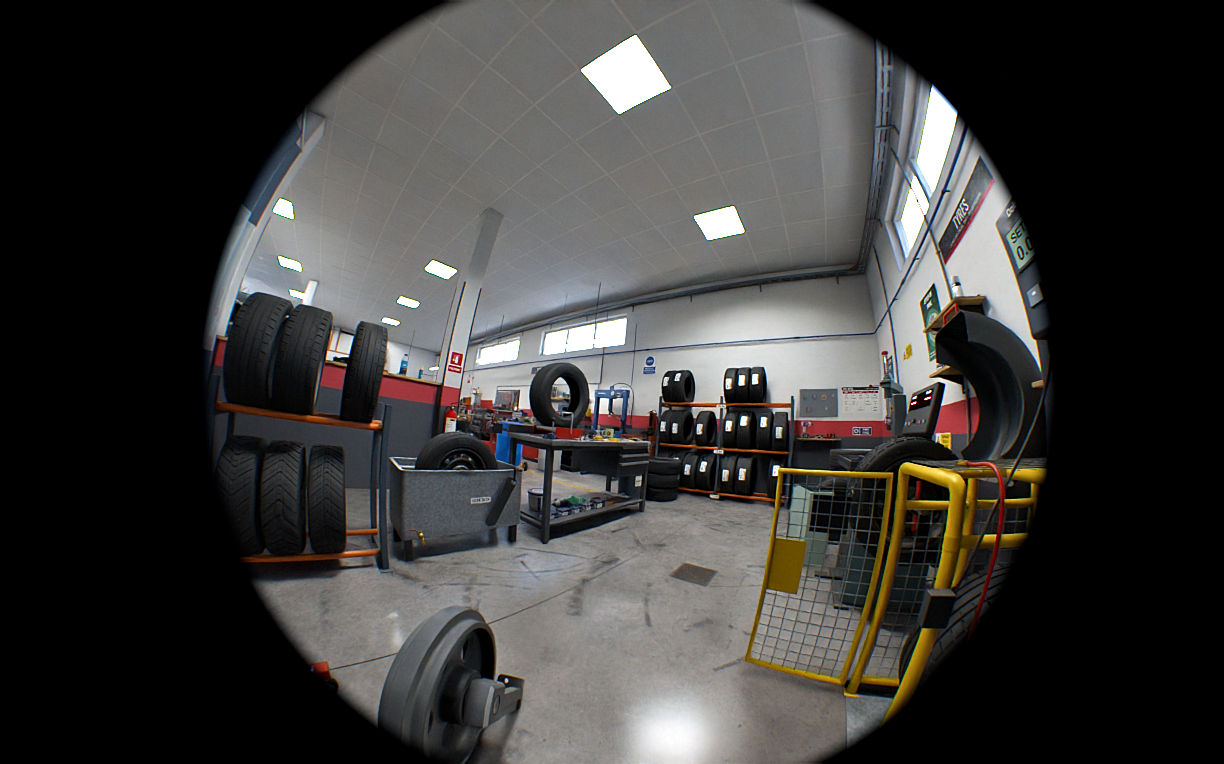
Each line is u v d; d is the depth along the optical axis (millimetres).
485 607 1103
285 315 830
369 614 758
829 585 1381
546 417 2387
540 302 6978
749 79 1549
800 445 3971
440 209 3396
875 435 3326
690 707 627
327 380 2007
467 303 3332
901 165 1499
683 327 5532
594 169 2861
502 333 9509
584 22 1188
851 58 1062
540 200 3406
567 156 2658
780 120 1879
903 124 1214
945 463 515
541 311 7584
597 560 1883
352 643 566
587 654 903
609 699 664
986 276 867
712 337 5151
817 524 827
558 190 3221
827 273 3923
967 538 309
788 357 4307
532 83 1720
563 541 2166
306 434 1799
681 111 2007
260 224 1254
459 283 3408
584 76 1684
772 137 2096
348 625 640
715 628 1108
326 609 654
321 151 1793
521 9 1026
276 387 758
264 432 1442
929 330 1460
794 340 4285
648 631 1097
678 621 1182
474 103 1840
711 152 2457
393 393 2620
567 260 4993
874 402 3408
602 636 1038
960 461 431
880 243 2667
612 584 1551
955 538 321
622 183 3077
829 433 3744
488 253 3542
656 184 3051
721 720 556
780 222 3354
